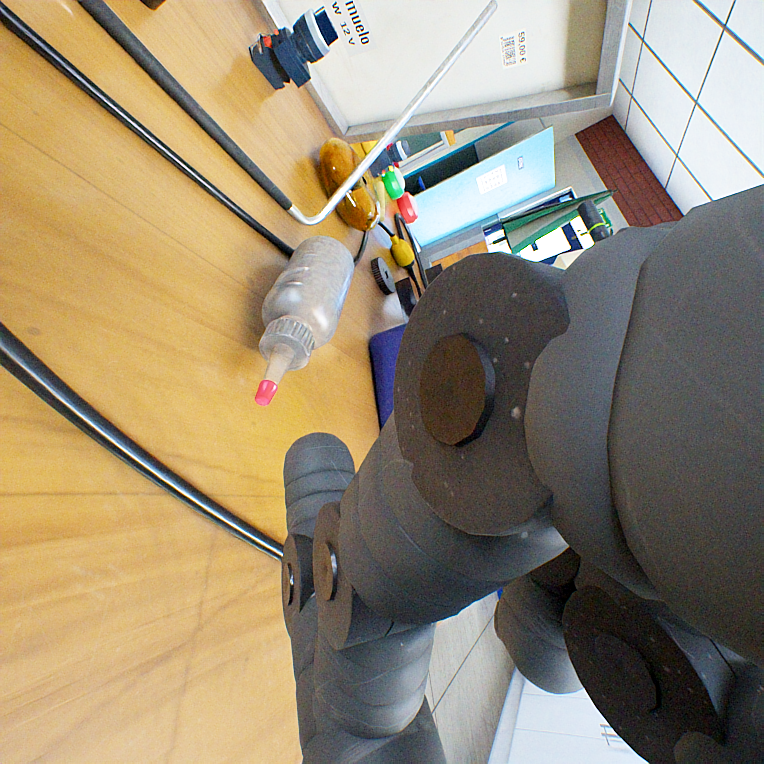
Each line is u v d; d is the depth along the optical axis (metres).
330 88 0.449
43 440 0.107
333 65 0.418
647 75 4.111
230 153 0.239
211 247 0.199
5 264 0.113
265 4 0.367
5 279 0.112
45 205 0.129
